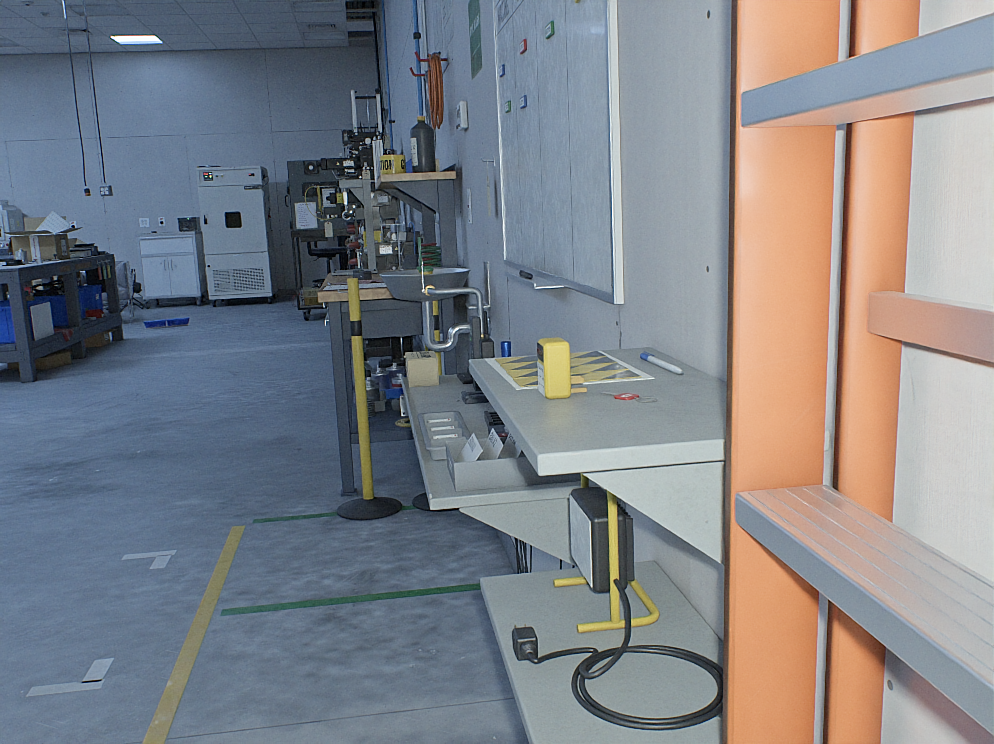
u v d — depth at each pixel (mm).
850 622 734
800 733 771
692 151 1143
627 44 1381
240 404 5928
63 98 13080
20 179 13176
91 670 2474
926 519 705
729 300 705
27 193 13220
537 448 827
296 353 8017
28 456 4833
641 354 1261
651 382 1101
